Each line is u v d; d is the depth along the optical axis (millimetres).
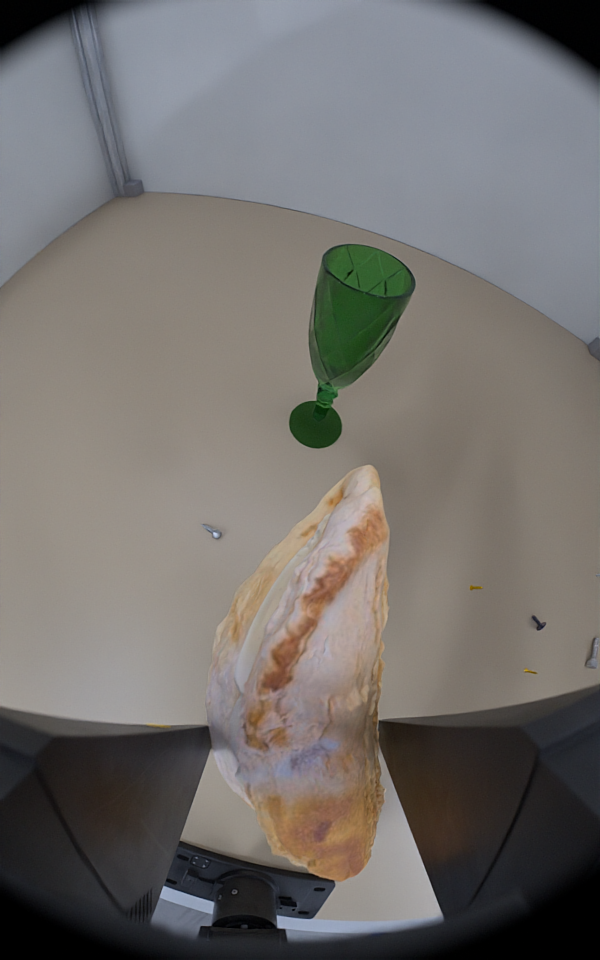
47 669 226
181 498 304
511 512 328
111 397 339
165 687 237
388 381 378
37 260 445
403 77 235
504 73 166
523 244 406
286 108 336
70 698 219
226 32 208
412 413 364
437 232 473
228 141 418
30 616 242
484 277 512
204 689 241
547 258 401
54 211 432
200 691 239
